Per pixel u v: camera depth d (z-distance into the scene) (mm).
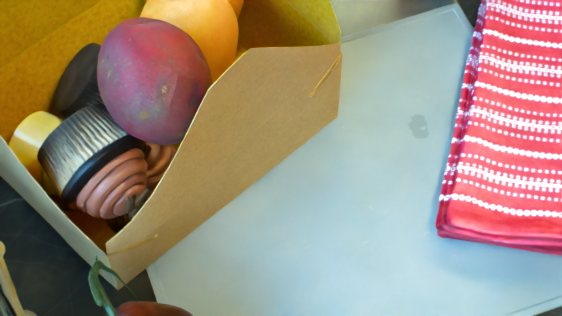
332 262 867
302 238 880
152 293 863
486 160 888
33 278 877
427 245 870
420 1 1011
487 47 949
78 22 936
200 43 847
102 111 811
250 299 853
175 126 780
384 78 963
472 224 848
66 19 928
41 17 910
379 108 946
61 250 890
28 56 919
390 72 966
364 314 840
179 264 874
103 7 944
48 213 842
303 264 867
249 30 976
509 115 916
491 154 893
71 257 886
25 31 906
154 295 862
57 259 885
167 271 872
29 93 930
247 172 891
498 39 956
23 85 924
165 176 784
